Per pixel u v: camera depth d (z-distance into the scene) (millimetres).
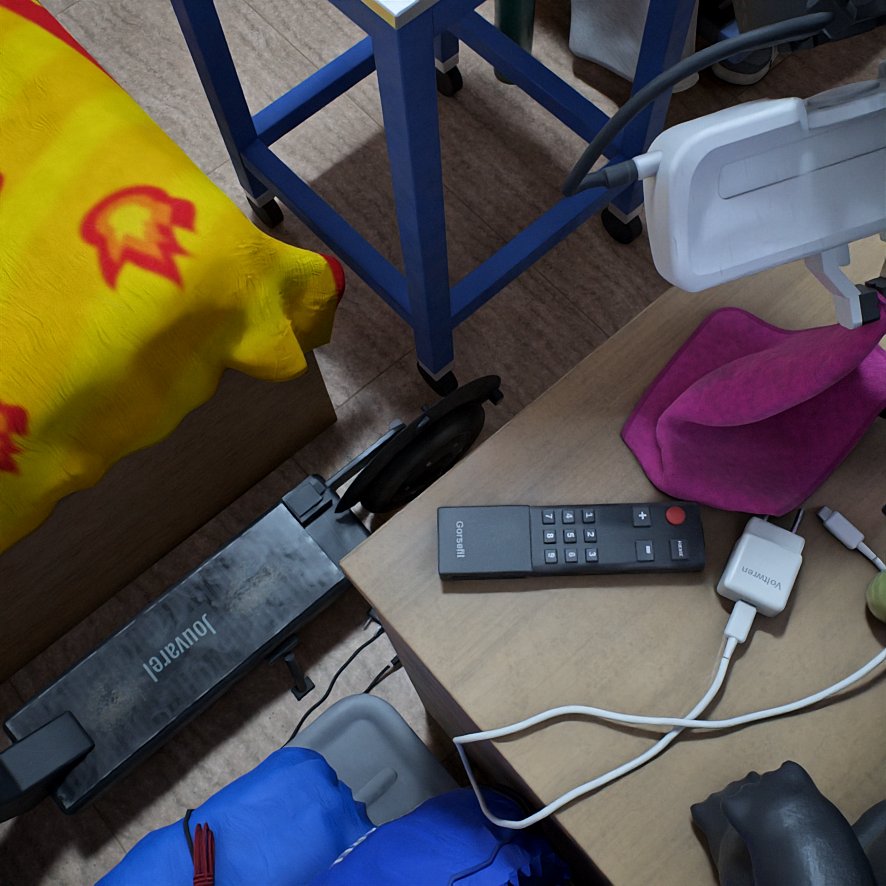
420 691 1017
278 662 1307
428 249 1077
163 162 995
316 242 1566
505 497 608
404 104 851
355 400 1454
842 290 463
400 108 862
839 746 544
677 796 537
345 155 1632
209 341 1046
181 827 847
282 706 1284
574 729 552
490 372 1465
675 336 648
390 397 1454
